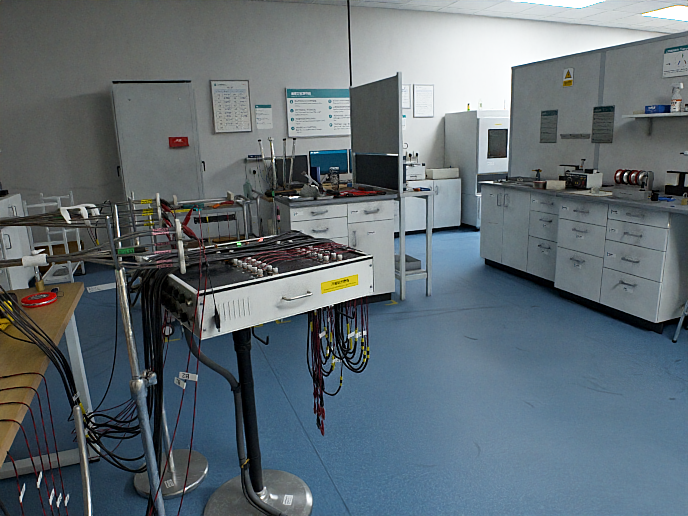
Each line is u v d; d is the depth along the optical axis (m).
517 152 5.135
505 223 4.525
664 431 2.113
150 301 1.240
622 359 2.811
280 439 2.189
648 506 1.687
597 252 3.456
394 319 3.589
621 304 3.313
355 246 3.690
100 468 2.014
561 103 4.489
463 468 1.948
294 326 3.525
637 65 3.718
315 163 6.299
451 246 5.854
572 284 3.714
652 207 2.973
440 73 6.896
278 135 6.263
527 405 2.383
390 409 2.402
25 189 5.363
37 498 1.837
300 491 1.803
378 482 1.889
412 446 2.105
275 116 6.198
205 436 2.227
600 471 1.885
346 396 2.540
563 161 4.558
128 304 1.102
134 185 5.162
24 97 5.171
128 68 5.481
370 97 4.059
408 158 7.000
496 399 2.451
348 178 6.735
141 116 5.043
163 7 5.473
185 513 1.754
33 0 5.006
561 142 4.551
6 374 1.175
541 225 4.089
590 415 2.269
